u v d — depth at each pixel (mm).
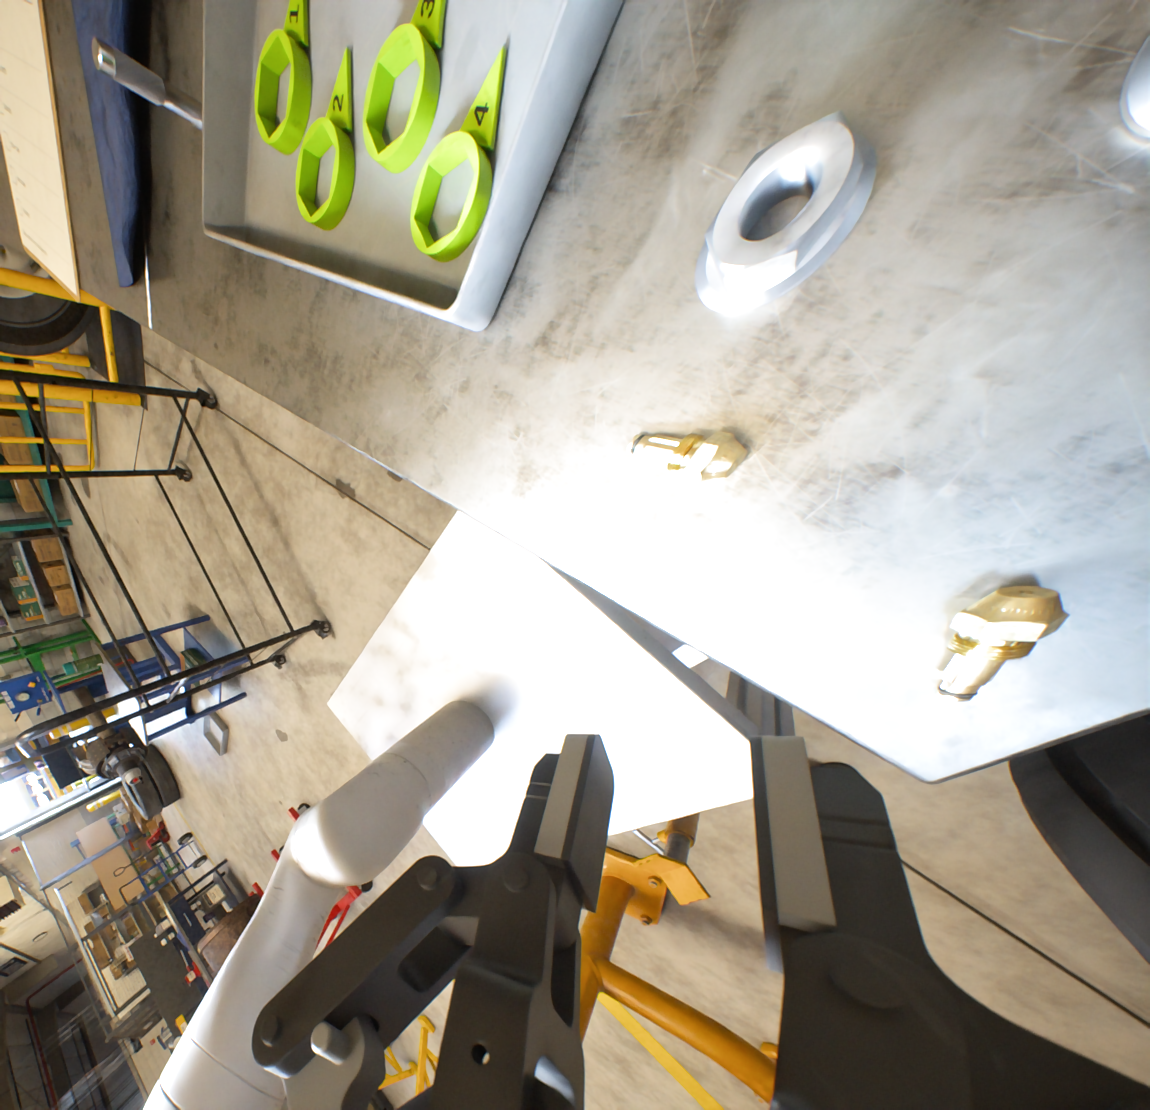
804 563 182
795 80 141
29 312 1861
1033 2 113
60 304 1908
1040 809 313
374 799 392
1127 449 126
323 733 2177
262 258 328
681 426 194
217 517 2110
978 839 700
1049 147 118
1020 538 144
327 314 305
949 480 149
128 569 3508
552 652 439
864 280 146
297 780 2653
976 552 151
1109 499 130
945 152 128
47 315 1903
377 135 229
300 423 1451
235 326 378
